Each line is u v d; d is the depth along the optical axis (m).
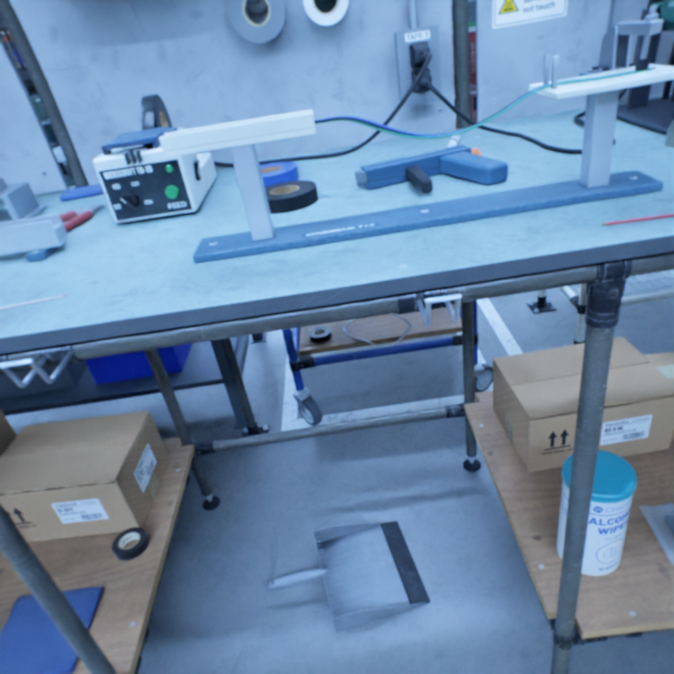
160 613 1.286
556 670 0.952
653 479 1.114
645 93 0.925
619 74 0.574
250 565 1.364
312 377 2.036
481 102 1.013
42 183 1.040
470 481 1.497
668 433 1.153
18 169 1.024
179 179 0.768
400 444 1.659
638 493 1.090
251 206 0.614
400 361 2.046
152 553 1.130
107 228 0.800
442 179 0.777
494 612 1.176
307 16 0.925
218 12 0.914
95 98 0.970
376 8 0.925
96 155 1.019
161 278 0.603
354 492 1.520
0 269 0.706
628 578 0.942
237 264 0.609
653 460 1.157
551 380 1.185
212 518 1.513
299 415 1.850
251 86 0.975
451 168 0.769
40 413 2.084
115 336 0.536
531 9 0.940
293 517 1.475
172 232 0.741
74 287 0.616
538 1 0.935
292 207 0.745
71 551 1.165
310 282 0.541
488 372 1.798
